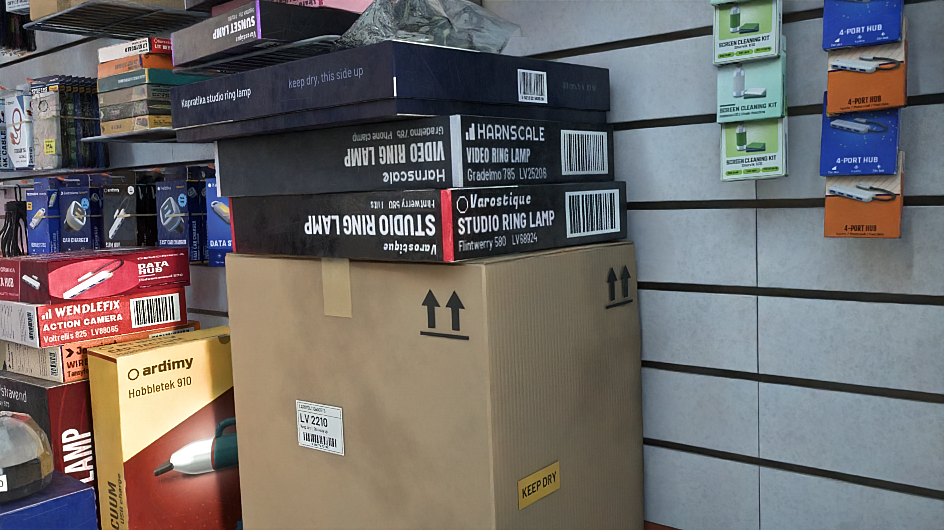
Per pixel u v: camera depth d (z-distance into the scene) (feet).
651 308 3.437
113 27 5.410
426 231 2.674
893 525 2.910
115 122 4.544
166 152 5.712
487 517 2.707
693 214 3.280
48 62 6.721
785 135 2.869
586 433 3.125
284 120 2.938
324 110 2.785
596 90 3.322
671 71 3.283
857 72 2.676
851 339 2.942
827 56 2.905
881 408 2.899
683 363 3.367
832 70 2.726
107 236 5.095
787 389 3.105
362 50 2.613
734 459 3.311
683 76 3.253
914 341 2.812
